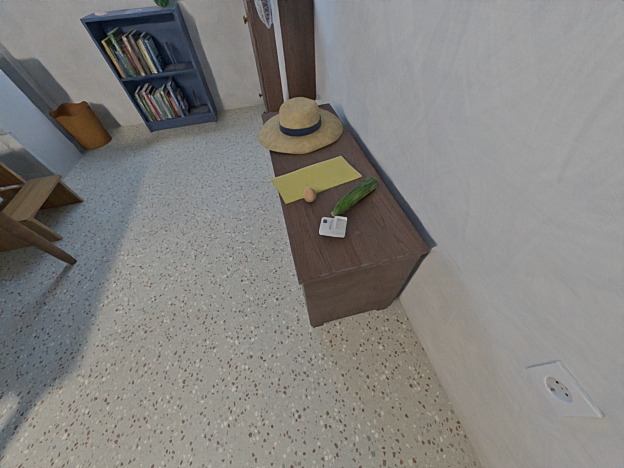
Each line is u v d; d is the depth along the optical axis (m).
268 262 1.210
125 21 1.738
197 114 2.154
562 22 0.318
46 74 1.872
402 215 0.706
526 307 0.459
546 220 0.391
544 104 0.358
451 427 0.771
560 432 0.446
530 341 0.467
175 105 2.083
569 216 0.358
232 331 1.002
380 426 0.782
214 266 1.213
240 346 0.963
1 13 1.590
